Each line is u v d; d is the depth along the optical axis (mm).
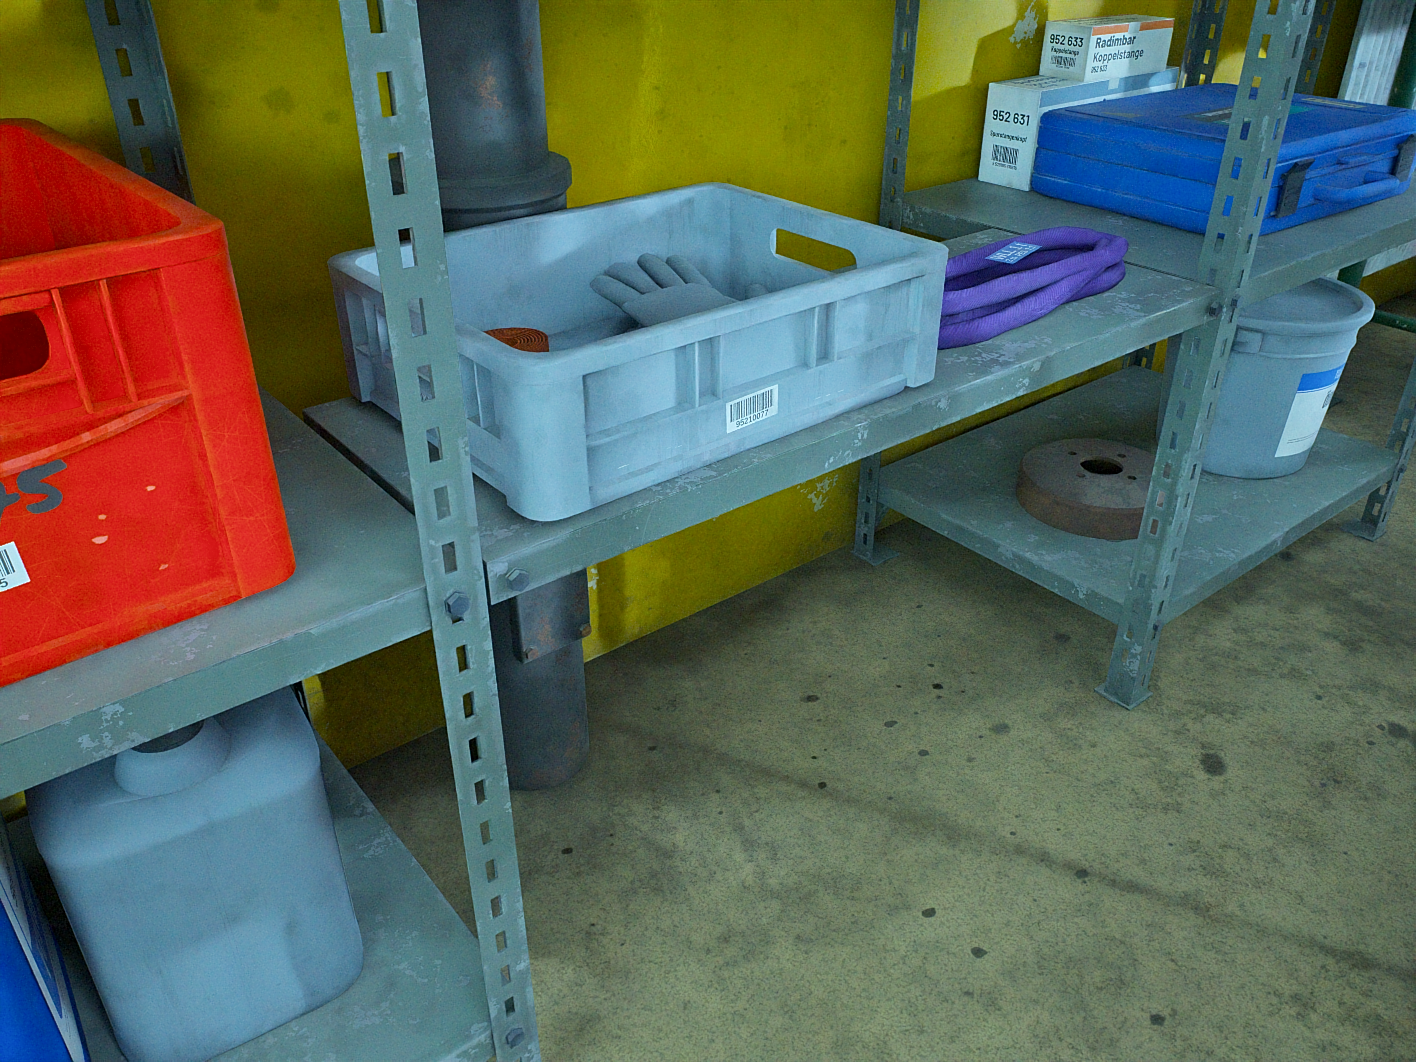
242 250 1048
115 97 912
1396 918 1172
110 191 675
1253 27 1084
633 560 1531
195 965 825
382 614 676
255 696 643
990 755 1387
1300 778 1353
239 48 980
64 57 903
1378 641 1596
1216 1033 1055
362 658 1313
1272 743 1408
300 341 1117
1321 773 1361
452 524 678
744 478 831
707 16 1266
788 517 1703
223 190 1017
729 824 1285
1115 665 1461
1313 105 1521
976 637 1602
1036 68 1658
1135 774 1359
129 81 914
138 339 572
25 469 557
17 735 567
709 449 808
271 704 850
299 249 1081
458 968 948
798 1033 1054
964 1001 1084
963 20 1524
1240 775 1358
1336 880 1216
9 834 869
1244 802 1318
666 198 1043
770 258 1045
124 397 577
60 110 915
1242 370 1634
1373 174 1426
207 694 623
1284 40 1066
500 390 704
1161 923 1165
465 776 767
